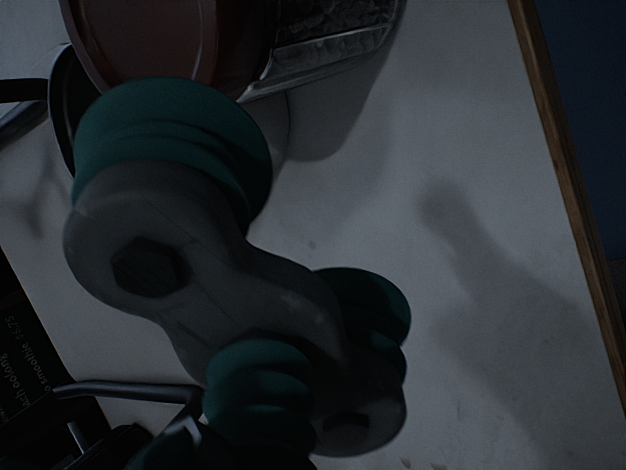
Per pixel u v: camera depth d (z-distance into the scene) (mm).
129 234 71
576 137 554
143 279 73
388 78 327
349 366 91
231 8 196
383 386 95
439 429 418
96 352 691
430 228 352
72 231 71
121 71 240
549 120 286
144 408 704
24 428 2078
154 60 225
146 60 228
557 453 365
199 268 75
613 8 494
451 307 367
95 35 240
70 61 337
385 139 345
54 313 718
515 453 385
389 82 327
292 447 70
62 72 342
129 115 84
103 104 85
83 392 713
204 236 72
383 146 347
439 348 387
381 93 333
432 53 306
